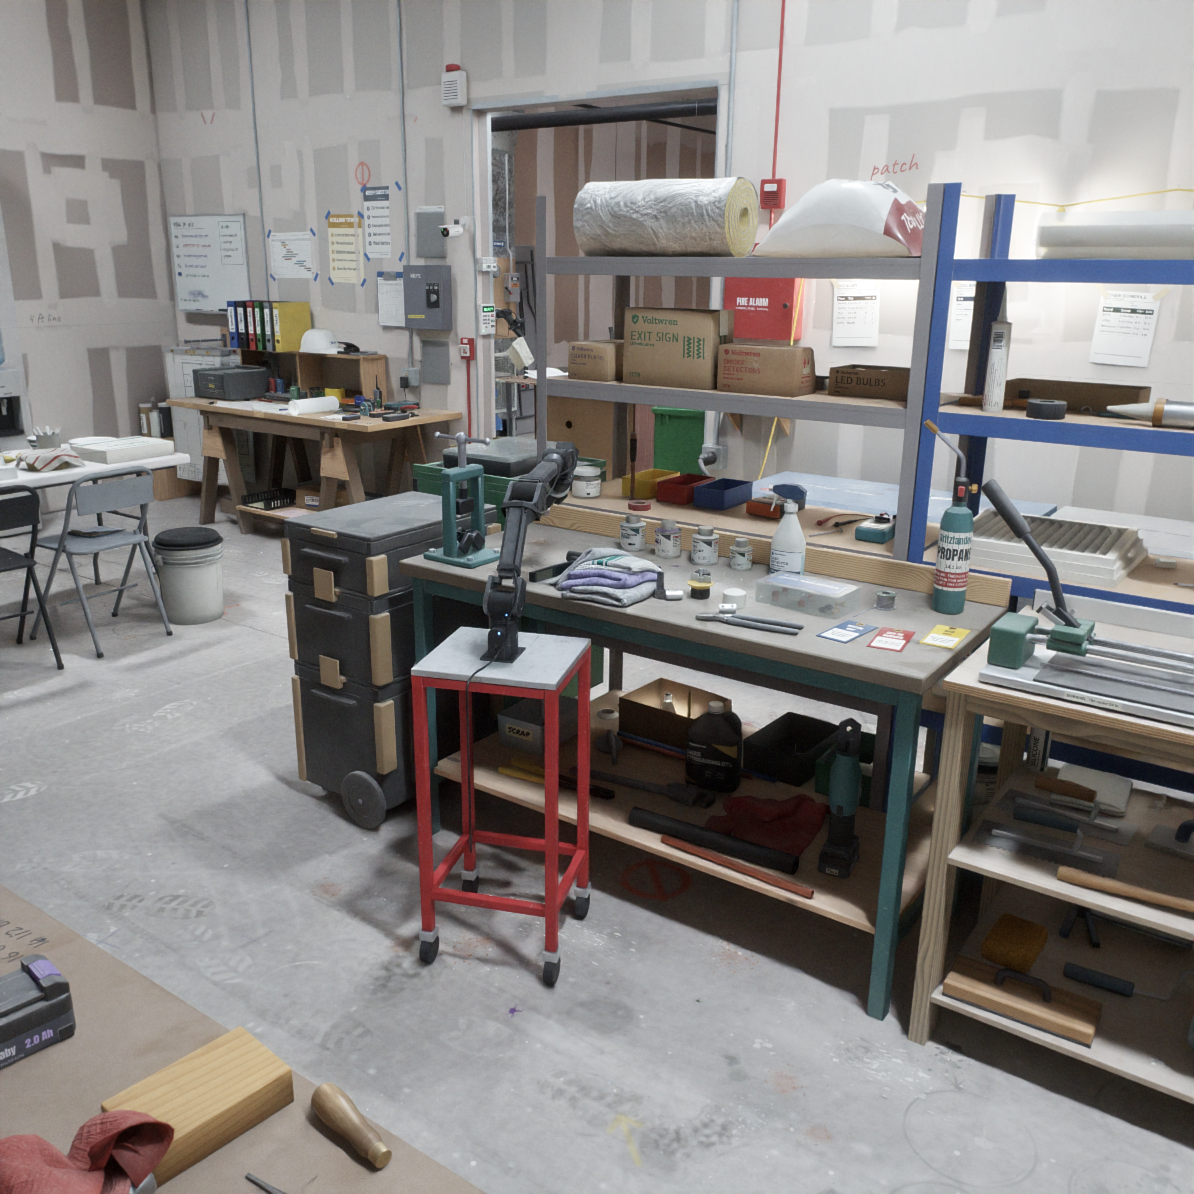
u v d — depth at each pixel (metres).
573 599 2.658
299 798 3.448
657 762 3.226
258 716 4.066
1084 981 2.379
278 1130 0.983
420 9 5.899
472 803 2.825
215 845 3.165
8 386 6.457
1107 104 4.130
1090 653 2.044
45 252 6.953
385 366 6.683
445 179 6.071
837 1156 2.081
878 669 2.224
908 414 2.701
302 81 6.531
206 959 2.647
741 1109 2.194
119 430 7.585
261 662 4.615
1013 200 2.866
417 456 6.529
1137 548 2.796
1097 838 2.321
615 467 3.794
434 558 2.980
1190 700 1.960
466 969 2.620
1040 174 4.319
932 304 2.610
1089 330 4.348
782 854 2.644
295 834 3.230
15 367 6.927
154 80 7.321
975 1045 2.382
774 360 2.932
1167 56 3.984
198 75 7.056
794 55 4.777
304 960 2.647
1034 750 2.608
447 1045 2.365
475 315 6.172
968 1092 2.246
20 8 6.574
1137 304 4.226
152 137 7.401
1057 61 4.193
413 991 2.539
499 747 3.315
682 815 2.916
